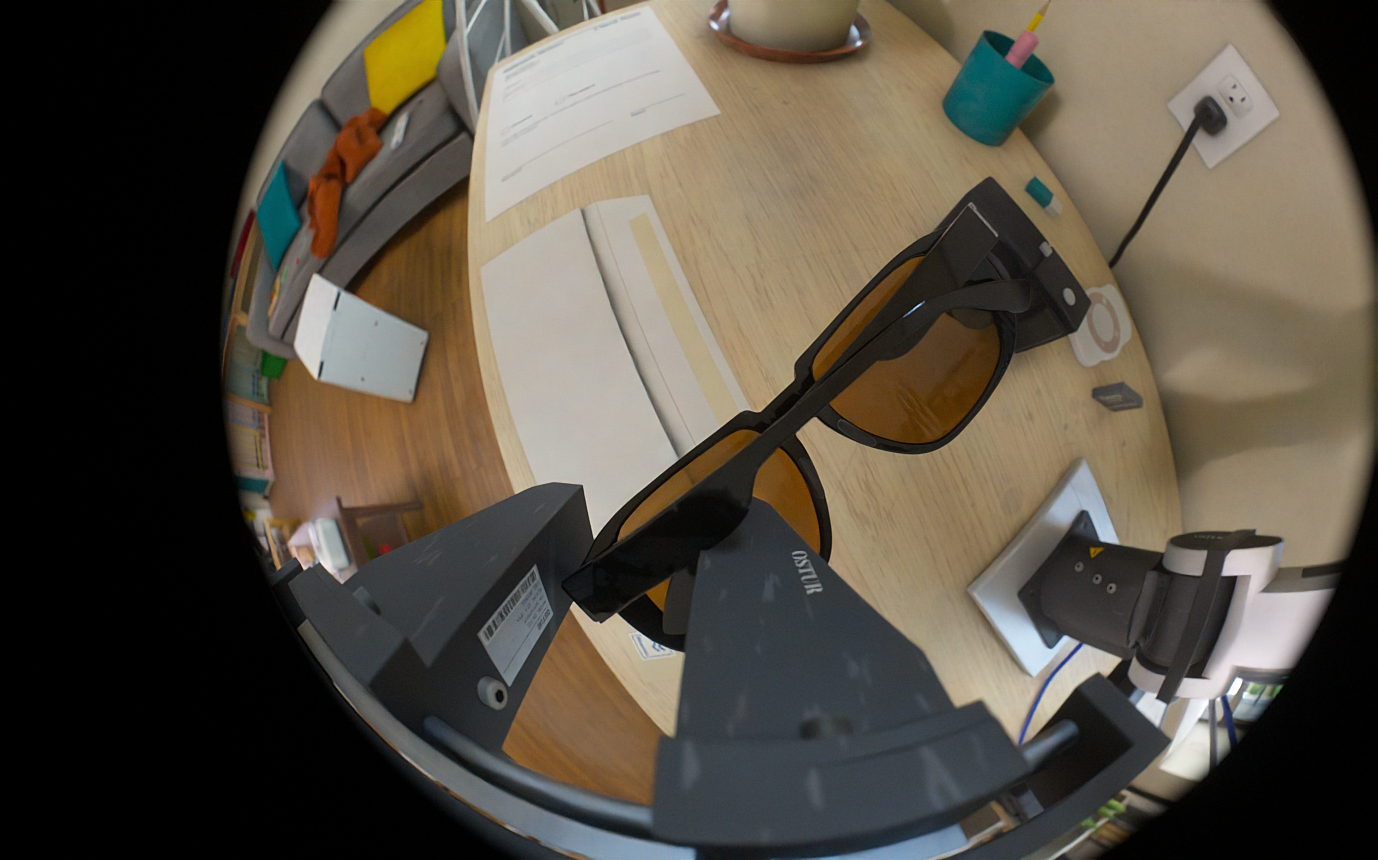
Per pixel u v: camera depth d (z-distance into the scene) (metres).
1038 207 0.288
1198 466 0.232
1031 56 0.227
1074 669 0.188
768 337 0.219
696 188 0.235
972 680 0.181
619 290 0.211
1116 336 0.261
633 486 0.183
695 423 0.201
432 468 0.710
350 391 0.646
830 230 0.242
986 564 0.205
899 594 0.193
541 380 0.187
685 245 0.224
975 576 0.202
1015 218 0.192
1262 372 0.139
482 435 0.781
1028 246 0.189
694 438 0.199
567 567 0.067
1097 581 0.146
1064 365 0.251
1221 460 0.198
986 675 0.183
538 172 0.220
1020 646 0.181
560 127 0.233
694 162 0.240
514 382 0.183
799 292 0.228
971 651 0.187
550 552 0.061
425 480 0.692
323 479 0.475
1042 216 0.286
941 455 0.218
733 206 0.236
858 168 0.260
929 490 0.212
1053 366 0.248
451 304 0.839
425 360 0.779
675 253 0.222
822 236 0.240
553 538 0.064
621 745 0.586
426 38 0.387
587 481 0.179
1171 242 0.219
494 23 0.555
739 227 0.233
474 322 0.188
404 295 0.798
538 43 0.260
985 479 0.219
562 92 0.242
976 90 0.248
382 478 0.630
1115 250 0.291
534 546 0.055
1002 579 0.193
